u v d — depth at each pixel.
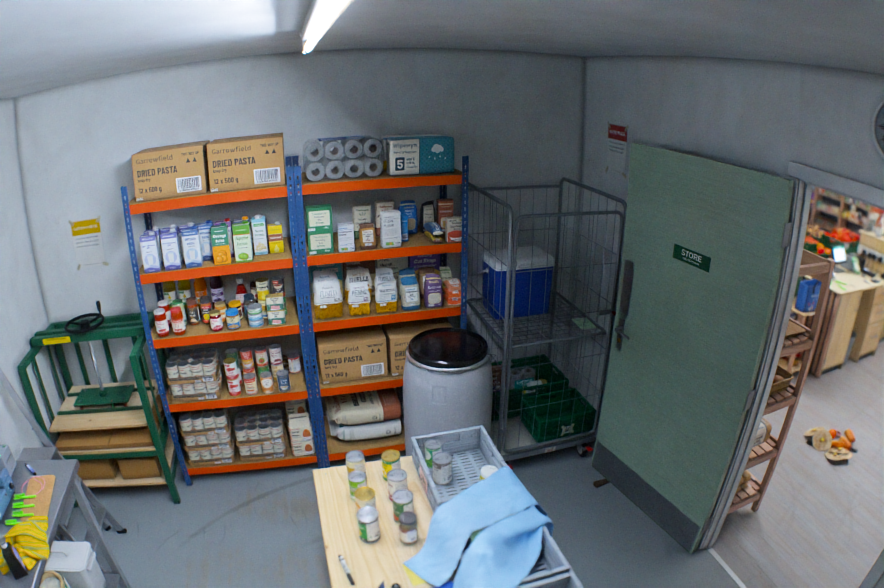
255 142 2.634
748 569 2.391
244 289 3.103
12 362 2.405
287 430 3.563
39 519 1.572
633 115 2.948
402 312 3.140
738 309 2.183
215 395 3.012
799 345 2.338
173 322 2.803
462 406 2.819
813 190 7.220
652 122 2.786
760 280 2.047
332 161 2.797
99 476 2.863
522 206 3.608
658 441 2.777
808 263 2.379
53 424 2.671
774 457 2.655
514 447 3.324
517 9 1.389
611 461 3.186
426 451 2.105
